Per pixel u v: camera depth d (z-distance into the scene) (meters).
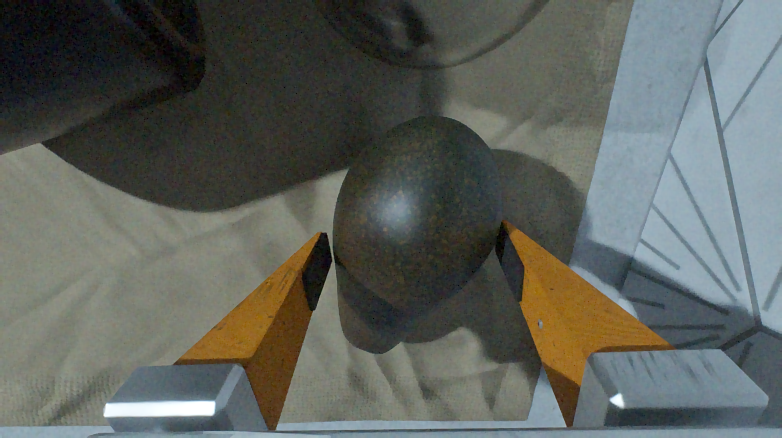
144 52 0.092
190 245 0.171
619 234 0.204
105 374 0.181
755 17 0.163
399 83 0.166
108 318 0.174
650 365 0.065
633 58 0.180
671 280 0.184
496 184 0.119
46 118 0.100
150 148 0.158
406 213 0.111
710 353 0.066
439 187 0.109
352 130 0.168
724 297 0.159
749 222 0.154
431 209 0.109
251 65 0.156
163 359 0.183
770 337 0.142
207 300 0.179
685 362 0.065
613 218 0.201
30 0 0.075
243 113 0.160
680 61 0.184
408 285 0.120
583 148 0.187
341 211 0.128
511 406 0.222
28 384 0.176
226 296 0.180
